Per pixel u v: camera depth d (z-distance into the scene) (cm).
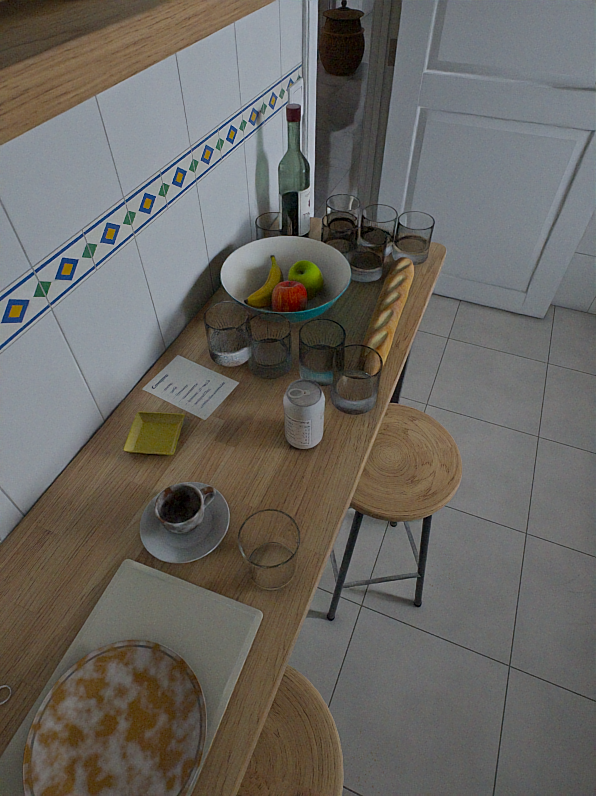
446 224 231.1
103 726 57.2
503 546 169.5
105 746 56.0
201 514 70.2
